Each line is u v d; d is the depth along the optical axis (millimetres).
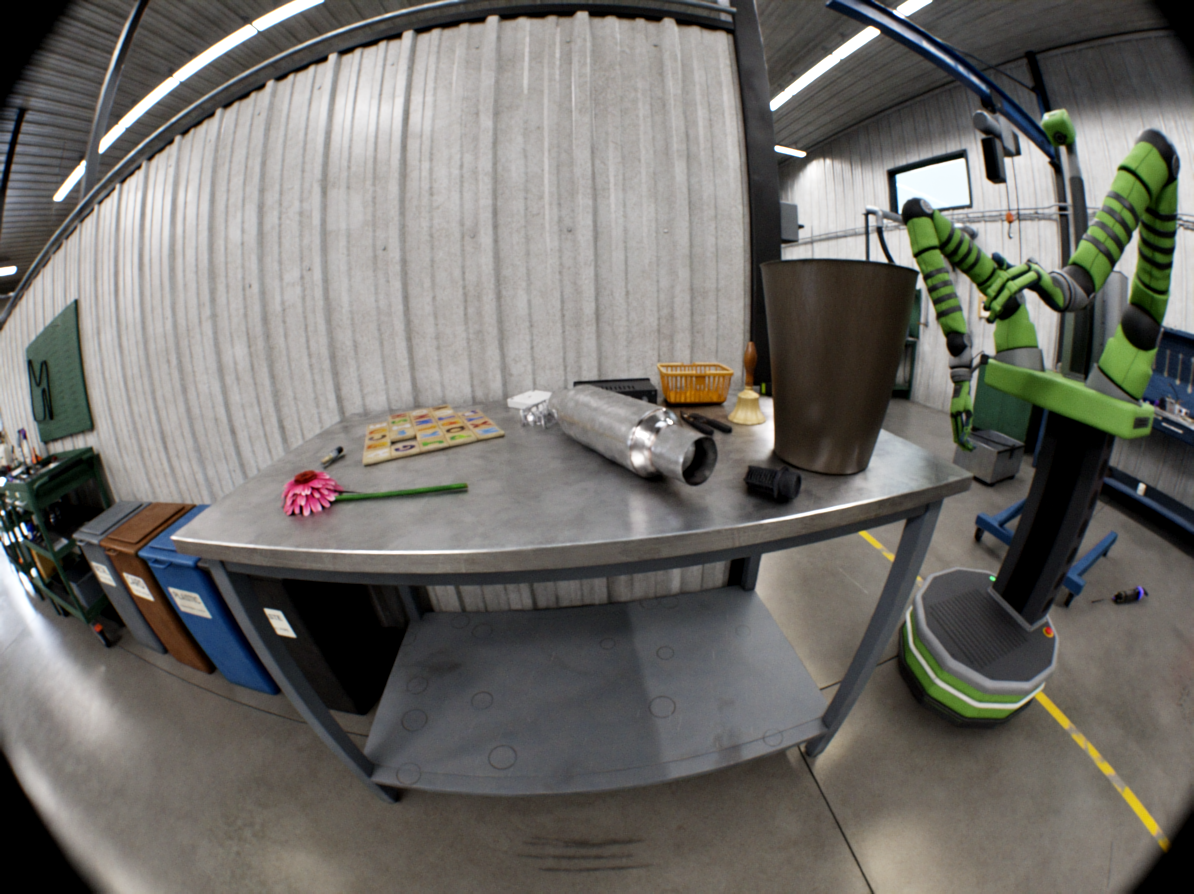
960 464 2352
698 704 862
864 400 460
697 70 823
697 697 885
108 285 612
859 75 3071
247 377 907
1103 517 1289
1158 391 980
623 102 846
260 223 767
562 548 389
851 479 496
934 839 391
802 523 425
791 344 508
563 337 1030
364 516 434
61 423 626
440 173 847
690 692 903
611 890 487
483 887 465
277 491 489
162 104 1246
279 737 706
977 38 1399
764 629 1098
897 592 572
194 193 655
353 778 673
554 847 597
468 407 964
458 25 688
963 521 1749
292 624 731
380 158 799
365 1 1681
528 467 585
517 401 923
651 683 944
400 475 560
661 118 873
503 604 1264
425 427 776
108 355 703
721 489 496
